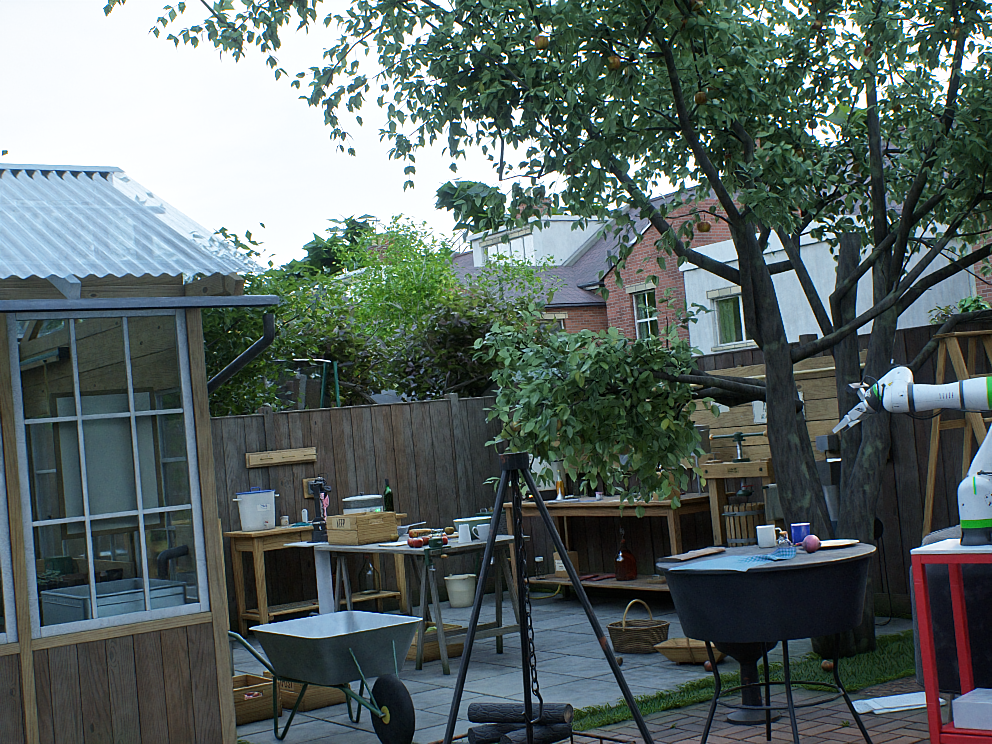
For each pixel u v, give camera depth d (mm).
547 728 5194
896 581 9369
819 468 9157
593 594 11995
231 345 11994
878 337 8400
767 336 7780
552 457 7494
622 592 11746
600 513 10840
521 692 7918
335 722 7559
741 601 5516
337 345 19928
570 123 7133
